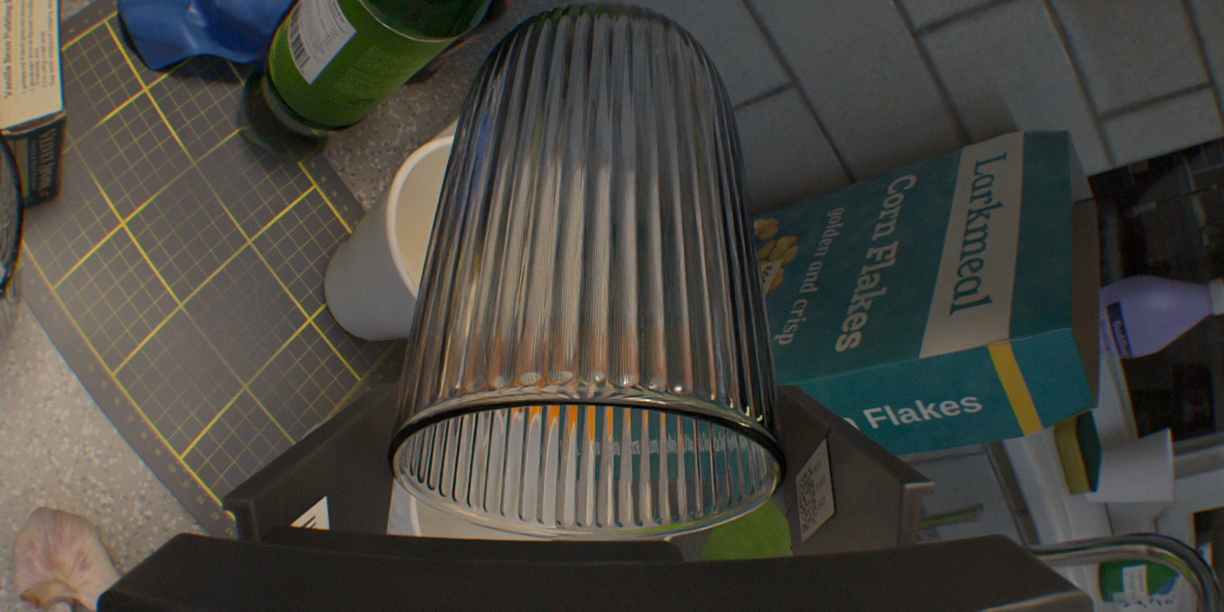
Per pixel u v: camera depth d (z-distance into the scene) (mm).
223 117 340
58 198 267
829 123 561
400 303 298
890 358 353
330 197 380
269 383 337
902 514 94
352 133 400
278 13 303
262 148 355
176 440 296
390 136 418
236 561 68
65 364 262
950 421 356
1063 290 312
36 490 238
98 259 281
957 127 512
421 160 302
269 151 358
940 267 380
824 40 519
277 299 349
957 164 446
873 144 554
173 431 295
